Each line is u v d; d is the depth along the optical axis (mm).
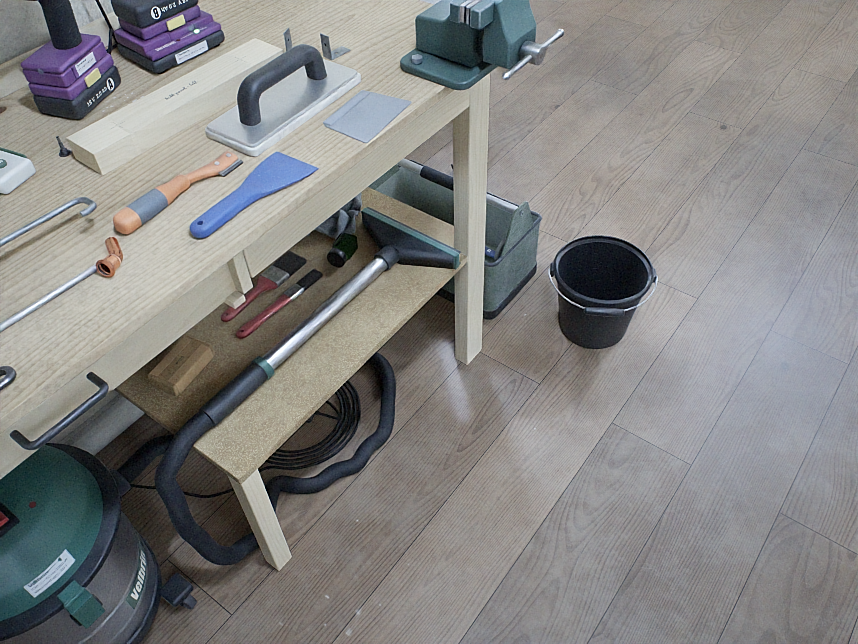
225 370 1351
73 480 1147
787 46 2791
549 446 1640
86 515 1133
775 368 1767
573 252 1813
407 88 1116
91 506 1152
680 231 2107
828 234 2080
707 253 2042
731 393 1722
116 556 1208
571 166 2328
